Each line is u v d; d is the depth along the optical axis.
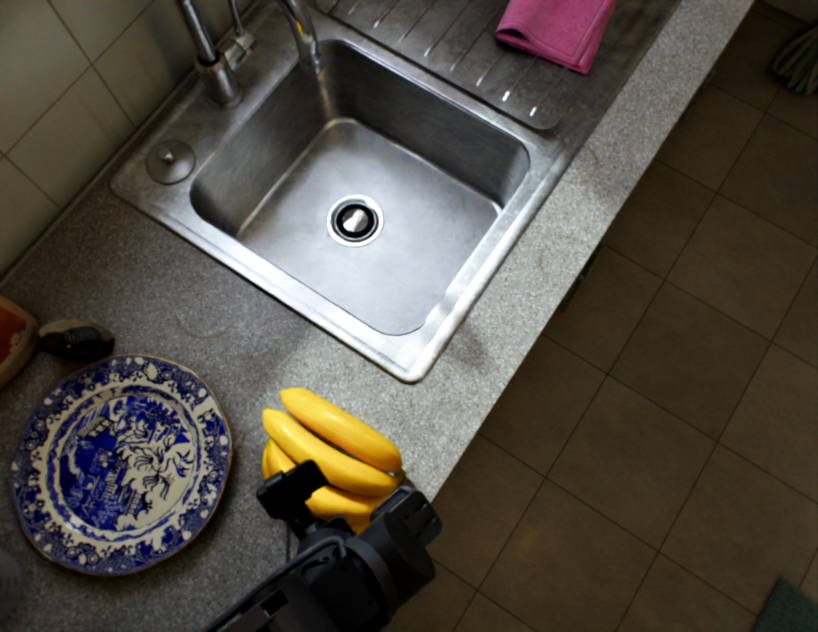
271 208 1.166
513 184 1.087
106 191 0.987
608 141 1.010
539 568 1.691
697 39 1.064
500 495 1.744
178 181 0.985
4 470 0.869
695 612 1.661
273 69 1.045
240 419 0.888
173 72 1.022
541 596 1.672
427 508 0.624
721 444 1.781
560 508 1.734
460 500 1.740
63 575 0.832
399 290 1.122
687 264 1.931
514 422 1.799
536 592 1.675
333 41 1.064
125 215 0.975
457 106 1.029
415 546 0.565
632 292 1.906
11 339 0.858
